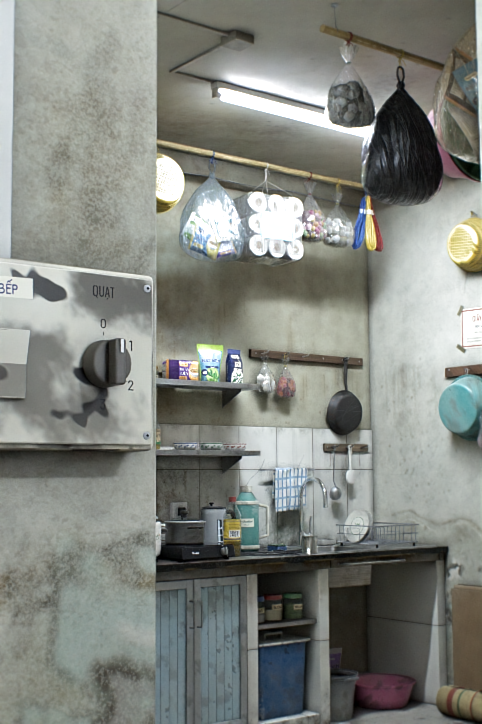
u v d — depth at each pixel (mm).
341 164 5751
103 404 775
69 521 787
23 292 744
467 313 5662
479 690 5252
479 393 5450
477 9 2590
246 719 4820
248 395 5651
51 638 771
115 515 811
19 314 741
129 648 808
